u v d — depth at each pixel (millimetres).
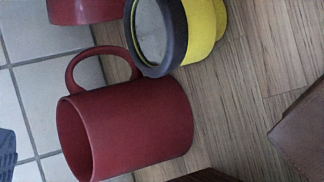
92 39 582
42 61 563
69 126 487
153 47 368
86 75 578
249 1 346
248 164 395
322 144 292
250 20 350
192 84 433
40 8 565
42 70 562
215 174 427
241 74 373
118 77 558
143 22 370
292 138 307
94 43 585
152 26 361
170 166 508
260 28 343
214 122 420
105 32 556
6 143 104
